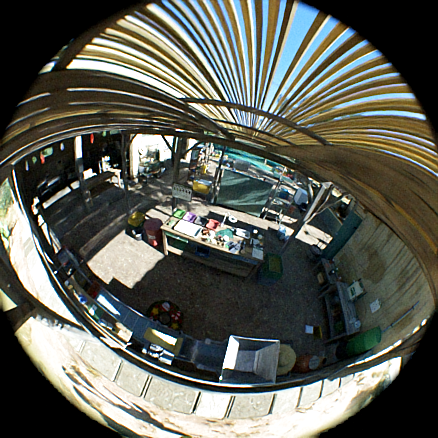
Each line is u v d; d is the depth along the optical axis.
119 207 3.689
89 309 0.647
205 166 7.334
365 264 1.872
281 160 2.005
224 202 5.037
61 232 2.071
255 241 2.641
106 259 2.254
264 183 4.286
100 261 2.150
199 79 0.232
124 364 0.507
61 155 3.104
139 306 1.816
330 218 6.214
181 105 0.402
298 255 3.878
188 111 0.474
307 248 4.283
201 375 1.071
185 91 0.335
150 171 5.910
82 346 0.381
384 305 0.794
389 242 1.241
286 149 0.944
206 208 4.779
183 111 0.439
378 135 0.095
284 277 3.084
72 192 3.519
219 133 1.125
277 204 4.602
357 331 1.093
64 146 3.045
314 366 0.847
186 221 2.574
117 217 3.331
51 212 2.278
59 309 0.483
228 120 0.860
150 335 0.808
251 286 2.733
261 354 0.837
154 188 5.123
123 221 3.287
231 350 0.790
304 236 4.881
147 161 4.877
